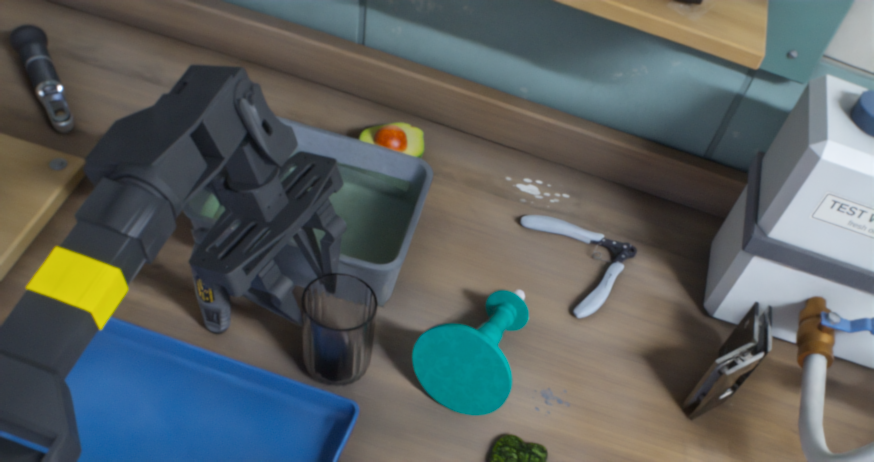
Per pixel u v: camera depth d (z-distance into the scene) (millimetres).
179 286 796
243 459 706
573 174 1007
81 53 946
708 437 829
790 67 846
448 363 744
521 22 901
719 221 1016
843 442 863
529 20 897
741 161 980
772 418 860
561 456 780
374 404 769
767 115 922
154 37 987
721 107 928
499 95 966
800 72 848
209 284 621
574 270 919
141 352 742
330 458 722
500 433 780
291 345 785
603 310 895
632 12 728
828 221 766
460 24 920
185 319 777
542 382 824
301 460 717
